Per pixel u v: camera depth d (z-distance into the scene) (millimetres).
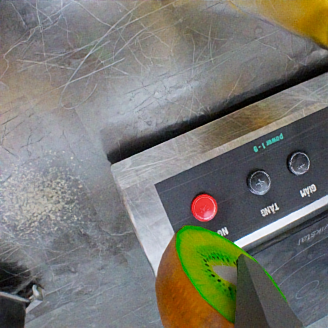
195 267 104
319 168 262
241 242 252
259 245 260
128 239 353
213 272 108
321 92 272
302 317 421
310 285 357
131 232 348
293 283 332
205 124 280
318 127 262
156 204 242
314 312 429
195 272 101
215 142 254
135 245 364
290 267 304
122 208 321
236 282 110
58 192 279
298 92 281
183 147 260
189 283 95
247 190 252
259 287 89
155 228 242
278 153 256
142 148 285
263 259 271
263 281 97
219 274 109
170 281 102
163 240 242
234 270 117
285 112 262
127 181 244
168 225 243
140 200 240
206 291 95
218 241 133
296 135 259
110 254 356
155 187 241
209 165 247
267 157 255
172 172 243
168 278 104
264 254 267
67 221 303
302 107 262
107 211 315
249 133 253
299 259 301
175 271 102
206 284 99
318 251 308
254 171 250
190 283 95
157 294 110
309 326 498
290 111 262
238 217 251
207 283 99
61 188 278
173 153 257
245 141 253
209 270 107
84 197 294
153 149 268
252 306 81
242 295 91
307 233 274
